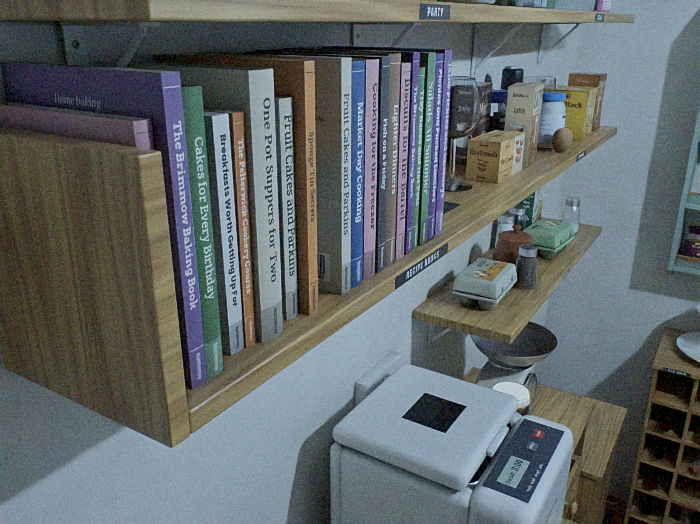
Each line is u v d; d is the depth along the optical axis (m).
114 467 0.719
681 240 2.157
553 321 2.494
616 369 2.416
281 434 1.007
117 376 0.481
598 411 2.007
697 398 2.079
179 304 0.485
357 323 1.155
